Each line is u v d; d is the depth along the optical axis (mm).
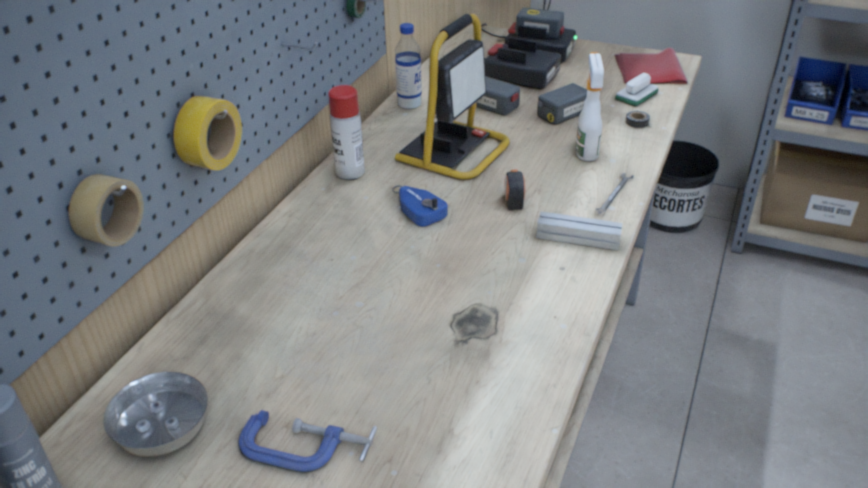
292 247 1581
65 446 1194
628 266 2535
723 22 2983
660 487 2164
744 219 2890
